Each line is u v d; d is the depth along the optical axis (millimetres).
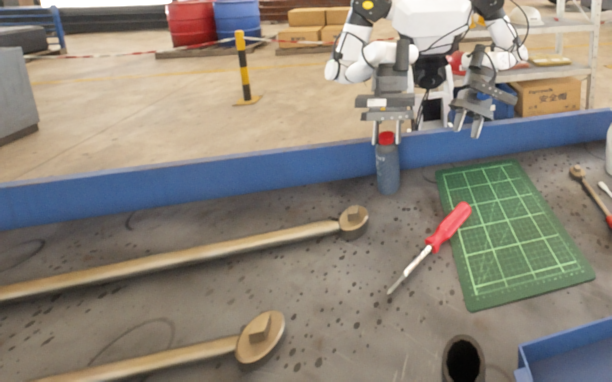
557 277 445
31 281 426
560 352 354
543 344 346
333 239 515
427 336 375
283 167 632
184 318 398
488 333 378
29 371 345
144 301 419
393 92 647
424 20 890
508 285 434
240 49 2463
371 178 669
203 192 604
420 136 692
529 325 386
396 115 624
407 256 483
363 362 351
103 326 389
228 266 468
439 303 413
